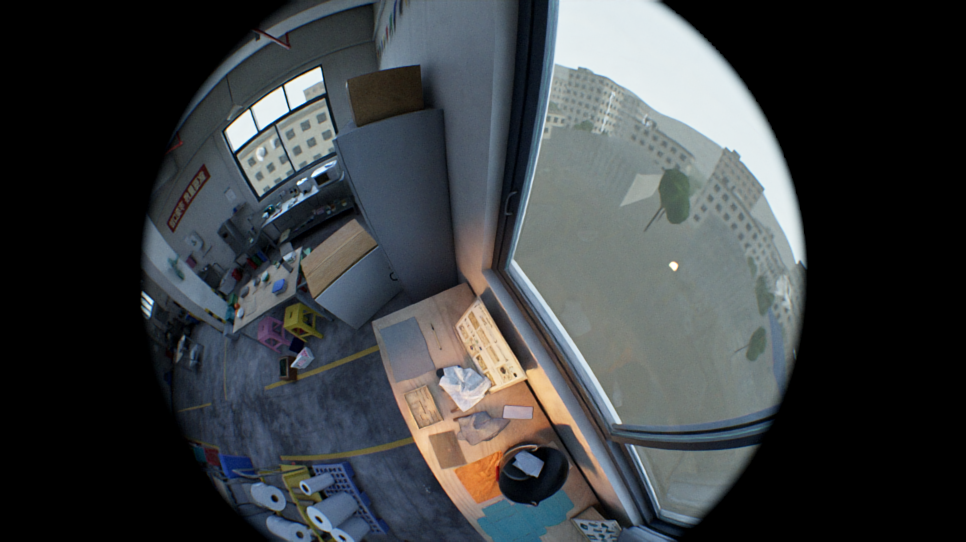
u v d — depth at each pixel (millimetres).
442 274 1455
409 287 1377
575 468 592
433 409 834
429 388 903
